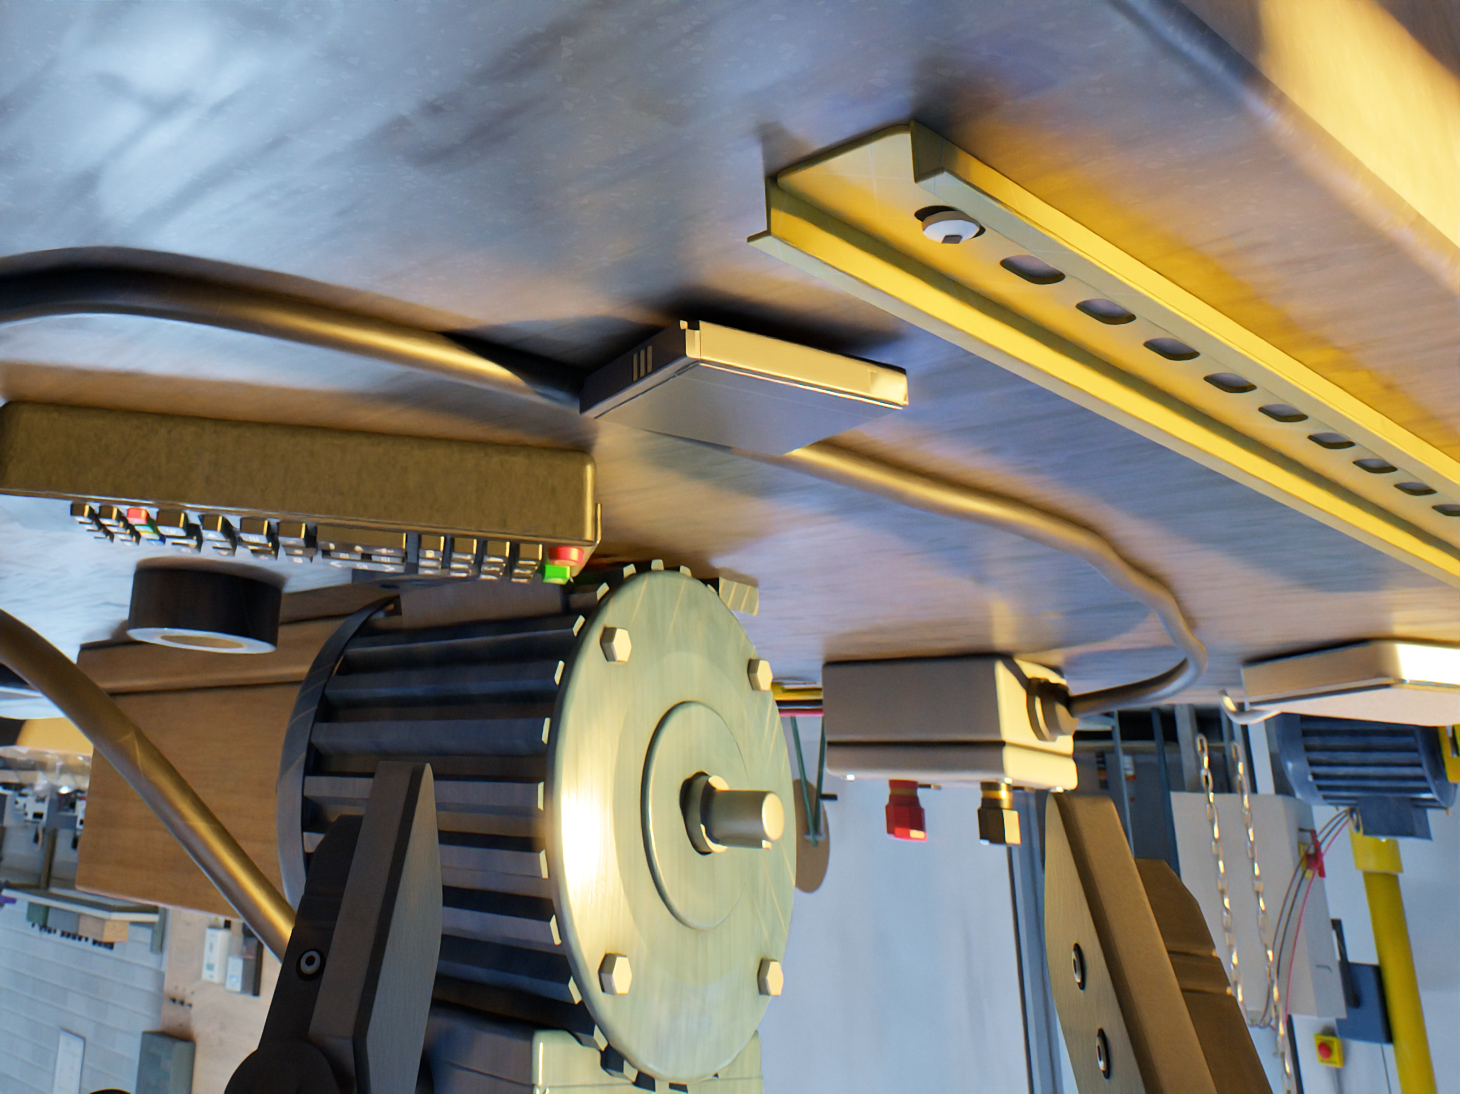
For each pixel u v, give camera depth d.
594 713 0.408
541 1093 0.380
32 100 0.199
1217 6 0.167
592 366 0.287
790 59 0.172
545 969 0.395
